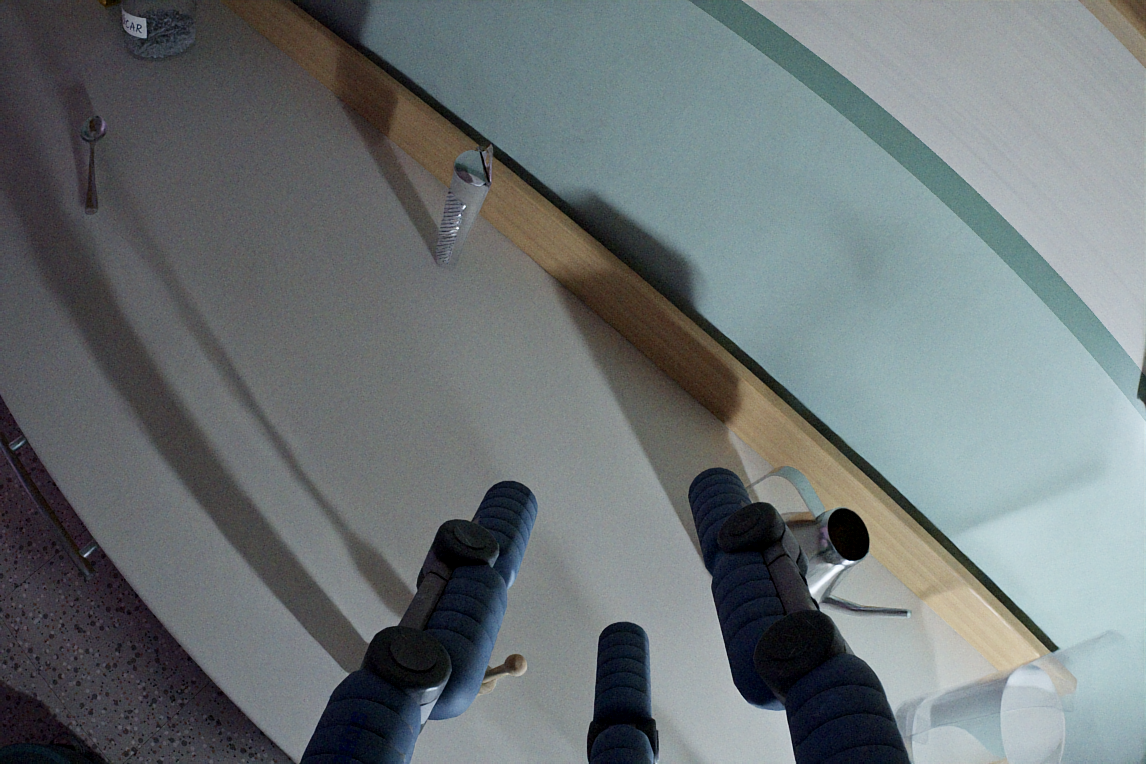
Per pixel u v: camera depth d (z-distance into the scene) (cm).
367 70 62.0
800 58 41.8
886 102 40.0
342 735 8.1
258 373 46.3
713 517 14.8
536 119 58.5
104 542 35.2
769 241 51.7
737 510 14.1
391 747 8.3
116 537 35.7
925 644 54.4
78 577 99.9
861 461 57.9
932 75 37.0
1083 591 48.8
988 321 43.5
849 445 57.8
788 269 52.1
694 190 53.2
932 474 53.7
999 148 36.8
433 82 63.1
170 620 34.5
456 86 61.7
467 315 56.8
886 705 7.8
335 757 7.6
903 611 40.4
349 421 47.1
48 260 43.7
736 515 13.9
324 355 49.4
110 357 42.0
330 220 57.0
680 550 51.3
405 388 50.5
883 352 50.7
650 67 49.1
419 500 45.8
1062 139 33.7
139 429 40.3
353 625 39.1
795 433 55.9
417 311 55.0
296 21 63.8
